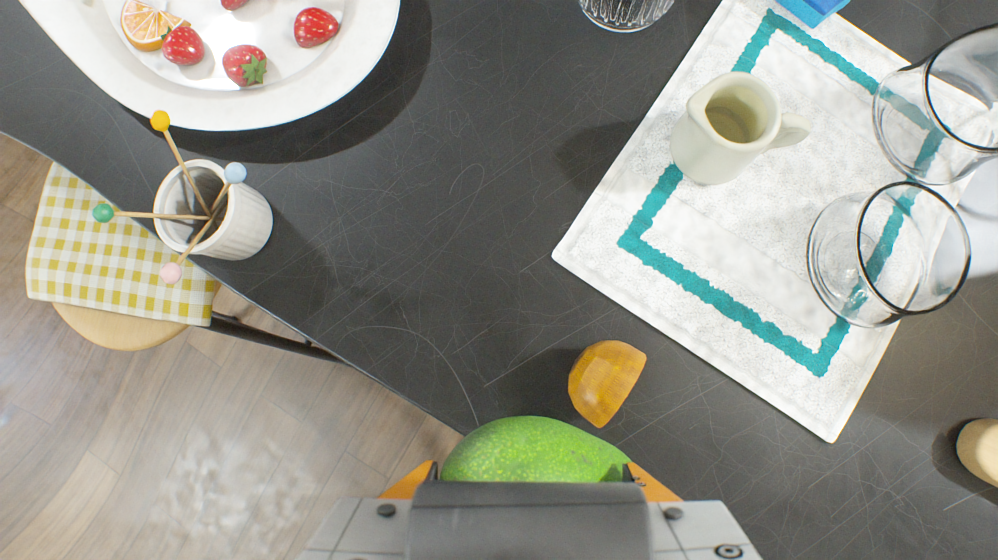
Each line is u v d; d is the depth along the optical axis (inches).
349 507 6.72
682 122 14.17
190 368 52.45
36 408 52.90
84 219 27.35
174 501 50.82
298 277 15.66
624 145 15.61
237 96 15.71
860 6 15.78
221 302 53.11
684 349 14.79
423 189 15.78
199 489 50.86
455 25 16.38
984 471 13.30
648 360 14.81
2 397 53.25
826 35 15.55
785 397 14.33
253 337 35.58
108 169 16.53
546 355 14.98
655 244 15.05
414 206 15.73
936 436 14.02
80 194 27.56
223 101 15.61
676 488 14.34
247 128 15.23
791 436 14.32
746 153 12.84
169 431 51.77
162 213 13.83
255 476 50.75
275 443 51.05
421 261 15.51
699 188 15.16
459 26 16.37
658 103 15.56
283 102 15.42
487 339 15.12
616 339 14.93
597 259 15.09
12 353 53.84
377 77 16.31
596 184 15.51
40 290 27.16
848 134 15.13
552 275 15.25
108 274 26.84
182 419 51.85
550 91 15.94
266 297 15.64
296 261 15.72
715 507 6.63
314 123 16.24
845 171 15.00
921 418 14.12
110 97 16.88
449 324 15.24
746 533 14.06
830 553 13.81
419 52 16.33
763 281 14.75
